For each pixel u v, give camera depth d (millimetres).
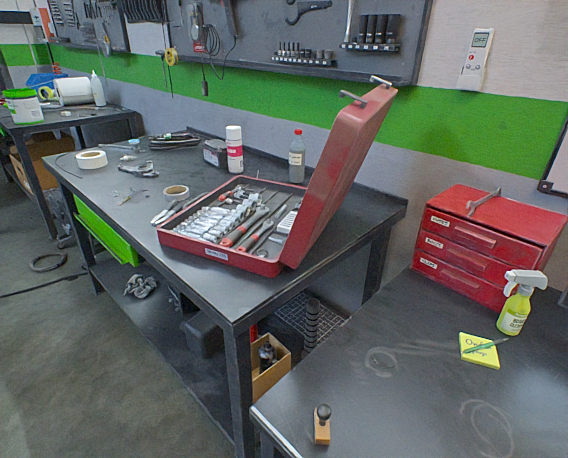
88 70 3134
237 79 1726
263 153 1698
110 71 2796
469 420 647
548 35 848
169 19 1928
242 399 932
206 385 1293
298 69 1313
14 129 2128
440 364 757
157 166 1556
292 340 1487
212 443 1297
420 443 610
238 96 1766
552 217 880
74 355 1641
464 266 925
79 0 2698
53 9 3174
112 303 1956
